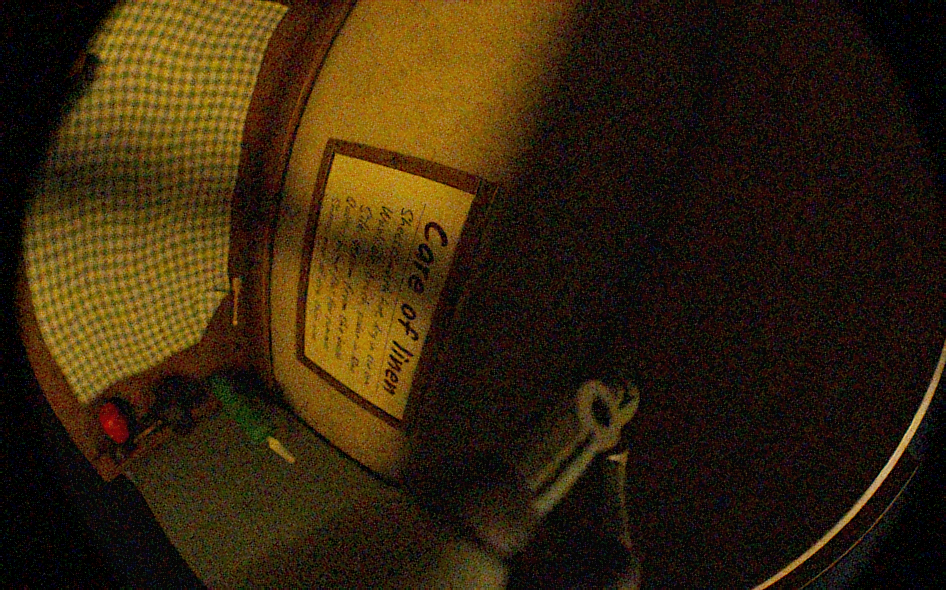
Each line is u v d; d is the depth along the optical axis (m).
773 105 0.069
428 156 0.292
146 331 0.191
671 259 0.183
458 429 0.382
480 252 0.306
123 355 0.142
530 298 0.305
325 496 0.369
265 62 0.220
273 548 0.218
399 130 0.292
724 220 0.120
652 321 0.179
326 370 0.417
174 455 0.218
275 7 0.157
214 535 0.162
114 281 0.120
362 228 0.327
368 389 0.398
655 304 0.185
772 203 0.077
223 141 0.237
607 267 0.274
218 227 0.298
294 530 0.273
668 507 0.074
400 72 0.270
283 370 0.482
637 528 0.081
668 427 0.107
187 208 0.225
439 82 0.264
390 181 0.302
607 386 0.067
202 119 0.181
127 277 0.144
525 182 0.274
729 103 0.121
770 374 0.059
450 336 0.343
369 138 0.304
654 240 0.232
